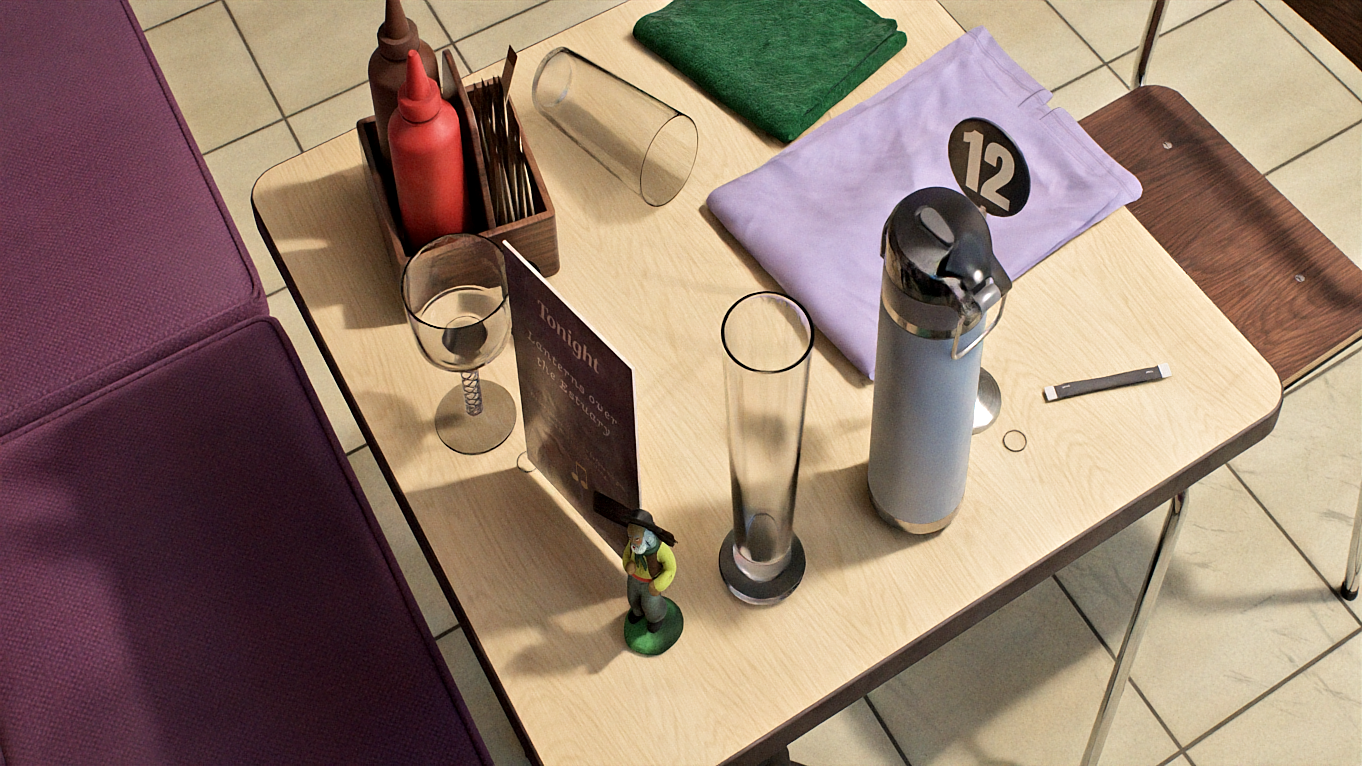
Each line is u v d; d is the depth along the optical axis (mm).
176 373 1957
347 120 2857
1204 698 2226
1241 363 1539
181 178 2121
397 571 1810
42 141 2159
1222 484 2412
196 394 1931
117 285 2019
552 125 1726
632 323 1579
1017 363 1544
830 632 1393
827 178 1663
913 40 1785
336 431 2496
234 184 2780
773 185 1653
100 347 1980
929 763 2182
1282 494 2400
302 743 1685
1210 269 2009
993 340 1559
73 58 2239
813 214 1633
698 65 1744
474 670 2271
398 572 1809
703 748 1337
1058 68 2891
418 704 1710
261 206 1672
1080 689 2237
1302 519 2377
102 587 1781
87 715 1704
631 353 1559
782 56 1748
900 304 1283
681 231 1642
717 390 1534
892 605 1406
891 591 1413
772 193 1648
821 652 1383
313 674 1727
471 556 1441
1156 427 1501
